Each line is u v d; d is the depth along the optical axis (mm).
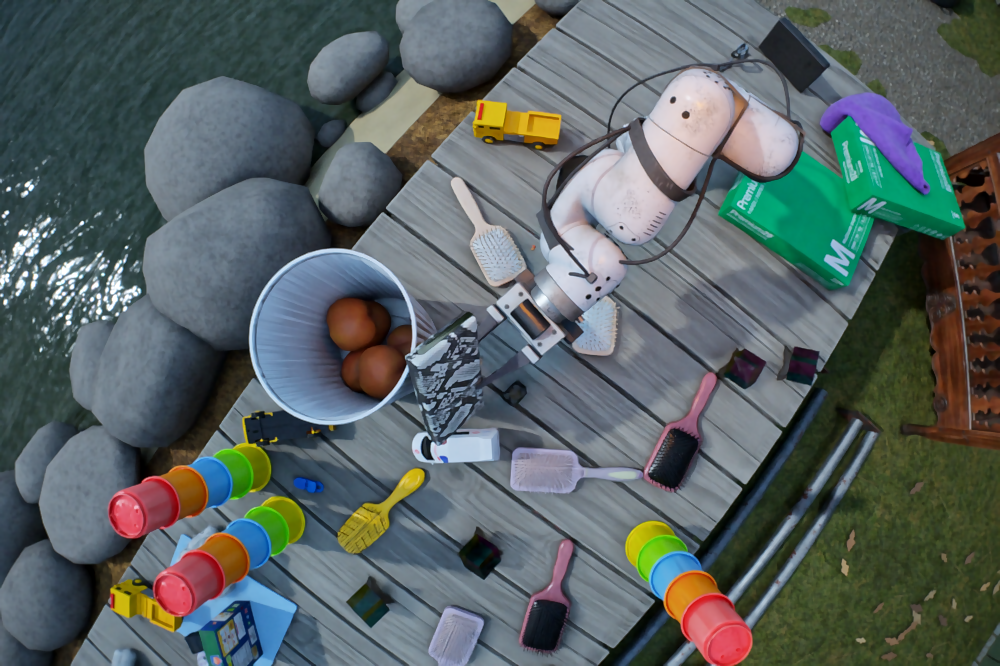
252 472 765
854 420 1306
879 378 1386
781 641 1308
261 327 580
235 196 1222
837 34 1504
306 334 709
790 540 1341
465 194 869
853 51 1497
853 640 1303
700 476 836
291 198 1301
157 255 1143
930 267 1201
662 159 432
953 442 1137
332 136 1774
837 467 1361
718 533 1346
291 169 1571
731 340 858
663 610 1270
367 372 703
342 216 1374
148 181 1490
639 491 835
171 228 1128
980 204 1222
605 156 496
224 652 686
